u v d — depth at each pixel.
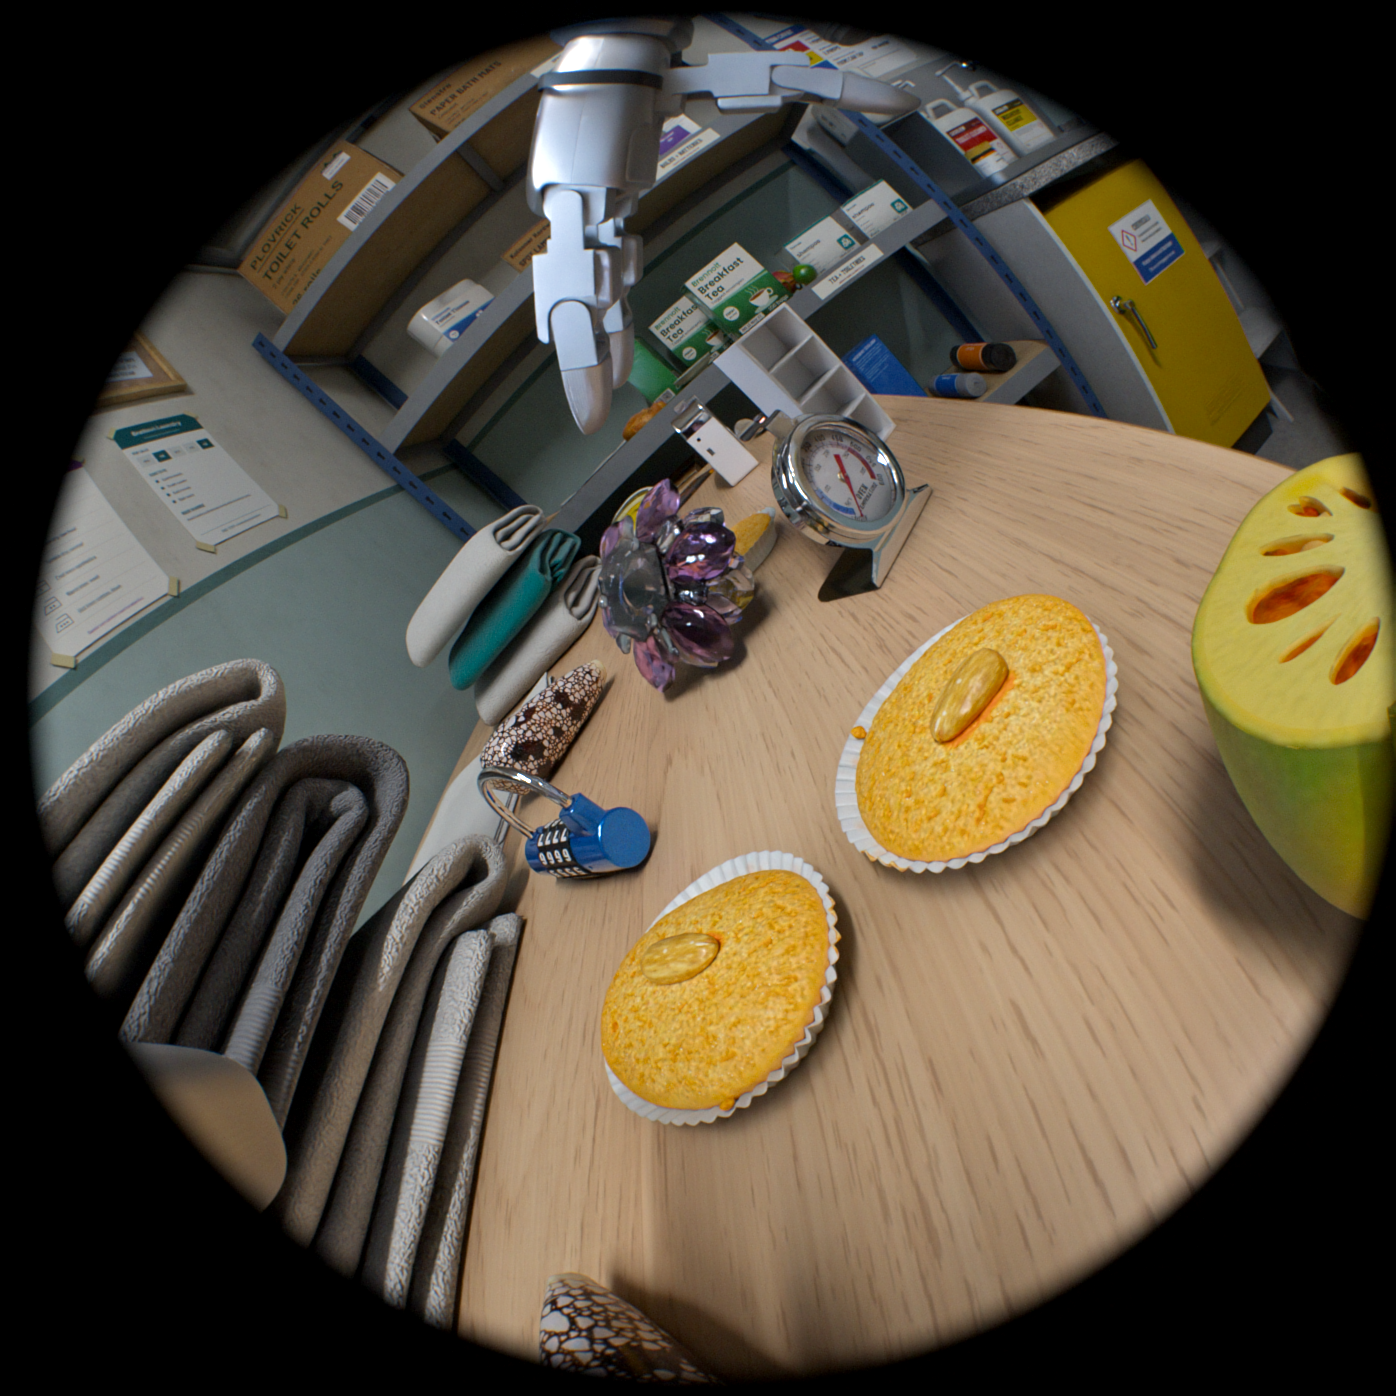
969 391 1.096
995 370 1.139
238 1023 0.125
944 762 0.119
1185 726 0.095
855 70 0.749
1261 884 0.064
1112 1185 0.051
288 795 0.212
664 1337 0.061
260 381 0.869
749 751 0.219
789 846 0.167
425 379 0.986
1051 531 0.167
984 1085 0.081
